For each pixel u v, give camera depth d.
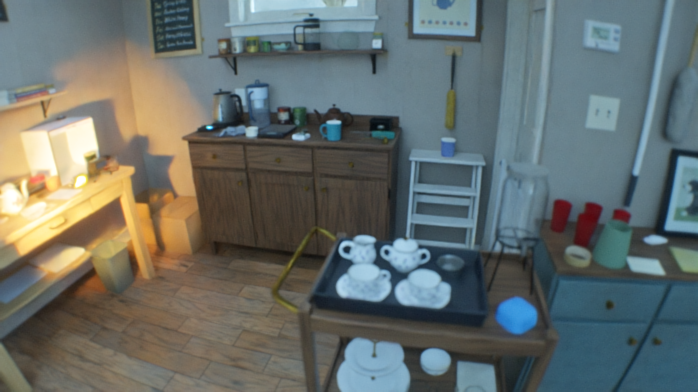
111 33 2.328
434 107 2.227
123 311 1.983
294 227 2.287
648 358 1.083
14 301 1.495
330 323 0.923
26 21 1.669
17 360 1.528
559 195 1.283
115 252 2.226
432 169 2.388
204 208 2.378
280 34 2.243
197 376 1.600
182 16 2.304
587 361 1.141
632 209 1.230
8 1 1.559
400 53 2.141
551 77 1.152
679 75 0.972
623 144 1.150
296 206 2.223
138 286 2.216
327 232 1.288
